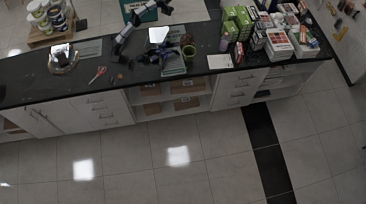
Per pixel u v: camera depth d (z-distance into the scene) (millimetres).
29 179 2441
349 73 3052
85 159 2594
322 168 2575
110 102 2124
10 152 2576
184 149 2682
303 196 2429
